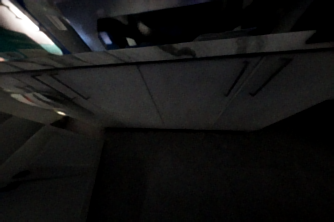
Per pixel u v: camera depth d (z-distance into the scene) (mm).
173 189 530
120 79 347
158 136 878
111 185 568
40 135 455
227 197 485
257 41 204
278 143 726
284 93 354
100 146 794
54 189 406
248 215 428
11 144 359
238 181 539
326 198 456
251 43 208
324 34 183
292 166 584
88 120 763
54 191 403
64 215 390
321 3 178
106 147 814
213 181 548
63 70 328
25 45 345
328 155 624
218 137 817
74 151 567
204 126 709
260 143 737
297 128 838
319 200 452
